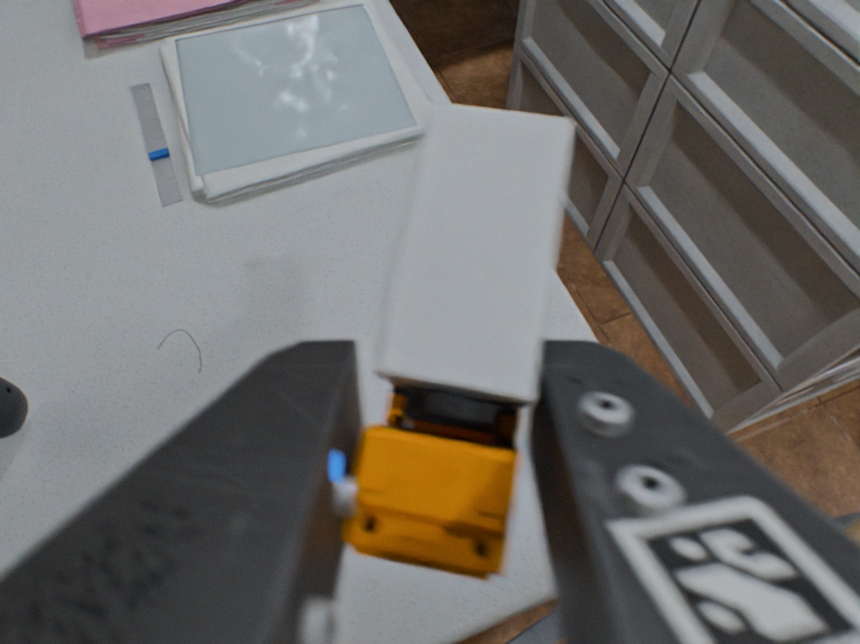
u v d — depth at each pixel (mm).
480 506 81
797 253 779
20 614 53
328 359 93
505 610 288
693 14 799
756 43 730
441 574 296
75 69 500
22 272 393
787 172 739
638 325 1213
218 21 531
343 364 91
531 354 83
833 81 651
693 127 886
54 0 552
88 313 376
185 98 465
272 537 60
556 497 79
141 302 380
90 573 57
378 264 394
